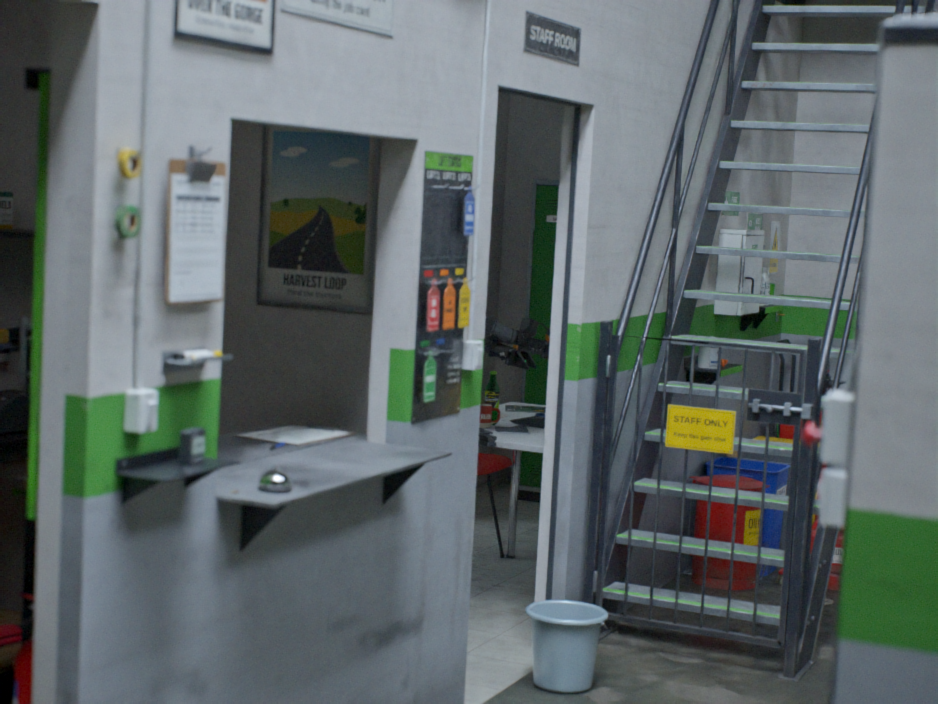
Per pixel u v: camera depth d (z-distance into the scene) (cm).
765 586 745.8
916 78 251.7
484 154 514.4
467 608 534.0
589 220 607.0
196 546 383.2
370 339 512.3
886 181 254.5
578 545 627.6
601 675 592.5
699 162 730.2
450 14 483.0
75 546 344.4
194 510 381.0
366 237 510.1
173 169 357.6
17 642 535.9
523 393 918.2
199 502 382.7
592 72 596.2
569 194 606.2
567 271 608.5
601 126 609.9
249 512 398.9
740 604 630.2
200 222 368.4
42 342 346.2
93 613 348.8
